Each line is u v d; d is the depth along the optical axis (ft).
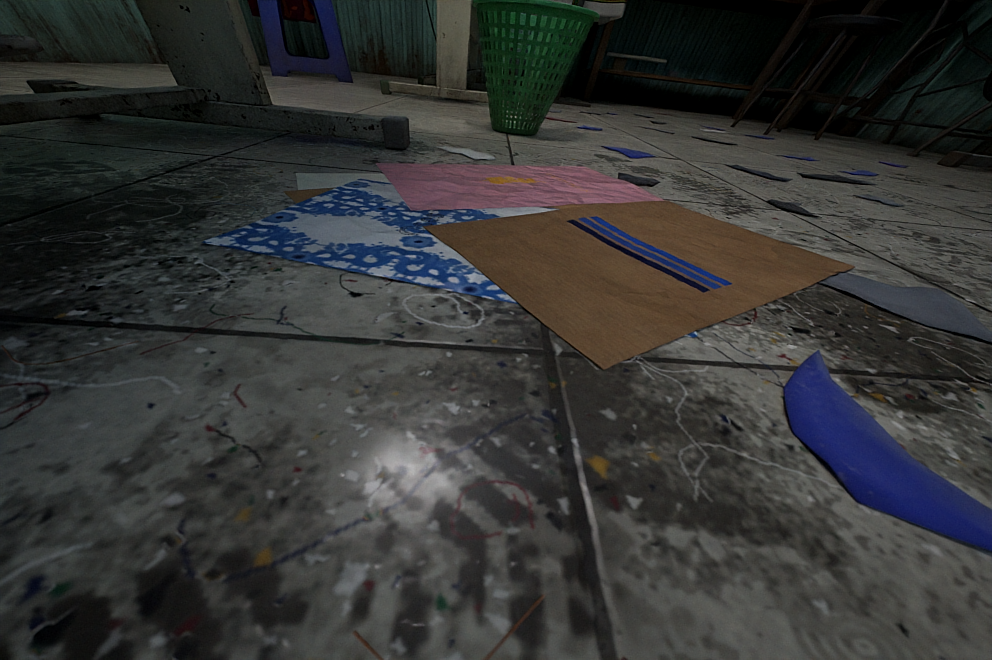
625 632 0.327
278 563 0.345
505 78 2.421
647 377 0.617
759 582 0.372
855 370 0.692
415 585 0.341
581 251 0.998
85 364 0.521
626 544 0.390
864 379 0.671
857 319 0.862
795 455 0.511
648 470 0.468
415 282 0.793
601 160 2.255
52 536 0.345
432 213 1.148
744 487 0.461
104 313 0.616
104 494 0.380
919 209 1.973
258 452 0.436
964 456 0.540
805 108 7.638
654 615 0.340
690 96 9.243
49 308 0.613
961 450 0.549
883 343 0.783
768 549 0.400
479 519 0.396
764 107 9.115
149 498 0.381
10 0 3.470
